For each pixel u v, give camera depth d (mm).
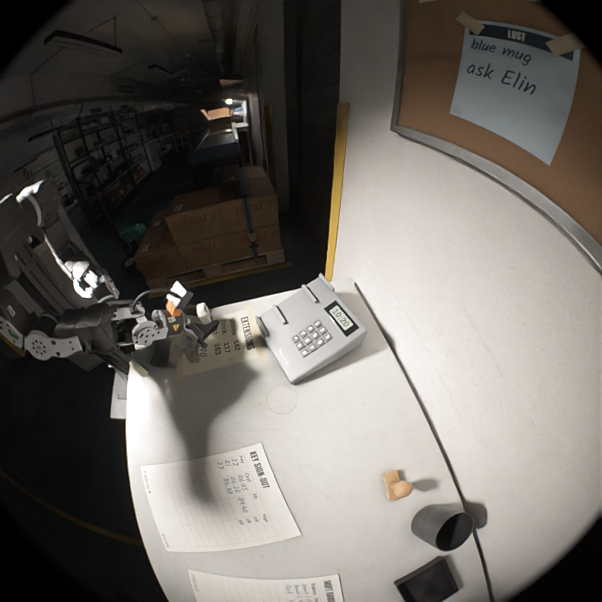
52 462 460
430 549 156
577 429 68
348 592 110
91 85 1441
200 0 743
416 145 273
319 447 343
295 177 2557
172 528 191
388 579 122
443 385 336
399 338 476
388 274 471
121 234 1400
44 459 433
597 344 69
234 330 522
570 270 103
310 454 334
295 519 243
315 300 496
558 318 122
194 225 1298
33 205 197
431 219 301
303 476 304
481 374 245
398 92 232
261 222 1449
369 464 313
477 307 247
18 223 158
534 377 151
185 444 329
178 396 400
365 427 366
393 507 245
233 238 1474
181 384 420
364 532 215
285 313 510
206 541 187
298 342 462
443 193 260
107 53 639
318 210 1820
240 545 193
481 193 197
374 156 392
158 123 5449
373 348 486
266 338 487
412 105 227
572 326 104
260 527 226
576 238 84
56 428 659
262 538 209
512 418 176
